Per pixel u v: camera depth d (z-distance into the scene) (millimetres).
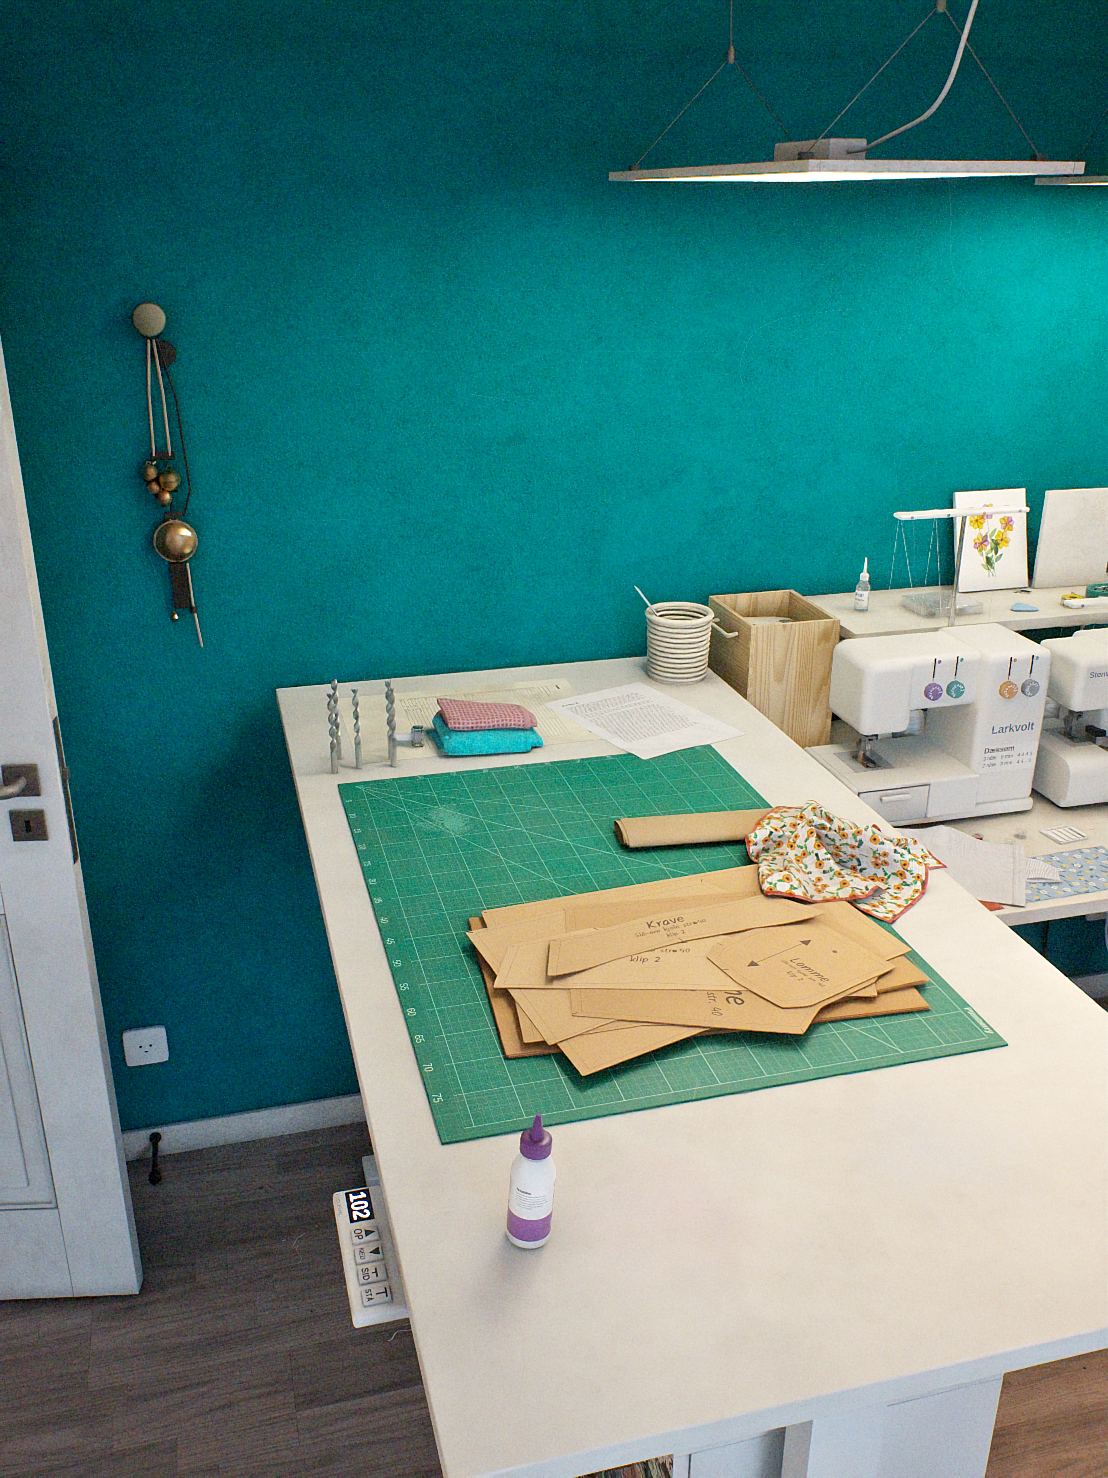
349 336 2193
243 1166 2656
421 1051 1334
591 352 2309
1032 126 2364
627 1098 1264
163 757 2382
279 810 2480
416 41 2054
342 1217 1156
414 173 2125
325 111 2058
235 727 2397
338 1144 2718
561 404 2330
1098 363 2578
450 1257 1078
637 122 2185
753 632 2324
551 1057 1325
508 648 2478
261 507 2261
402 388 2247
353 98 2061
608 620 2510
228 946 2560
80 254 2043
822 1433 1268
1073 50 2320
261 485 2247
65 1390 2156
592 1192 1149
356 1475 2012
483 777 1969
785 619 2506
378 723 2179
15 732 1914
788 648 2355
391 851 1744
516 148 2151
